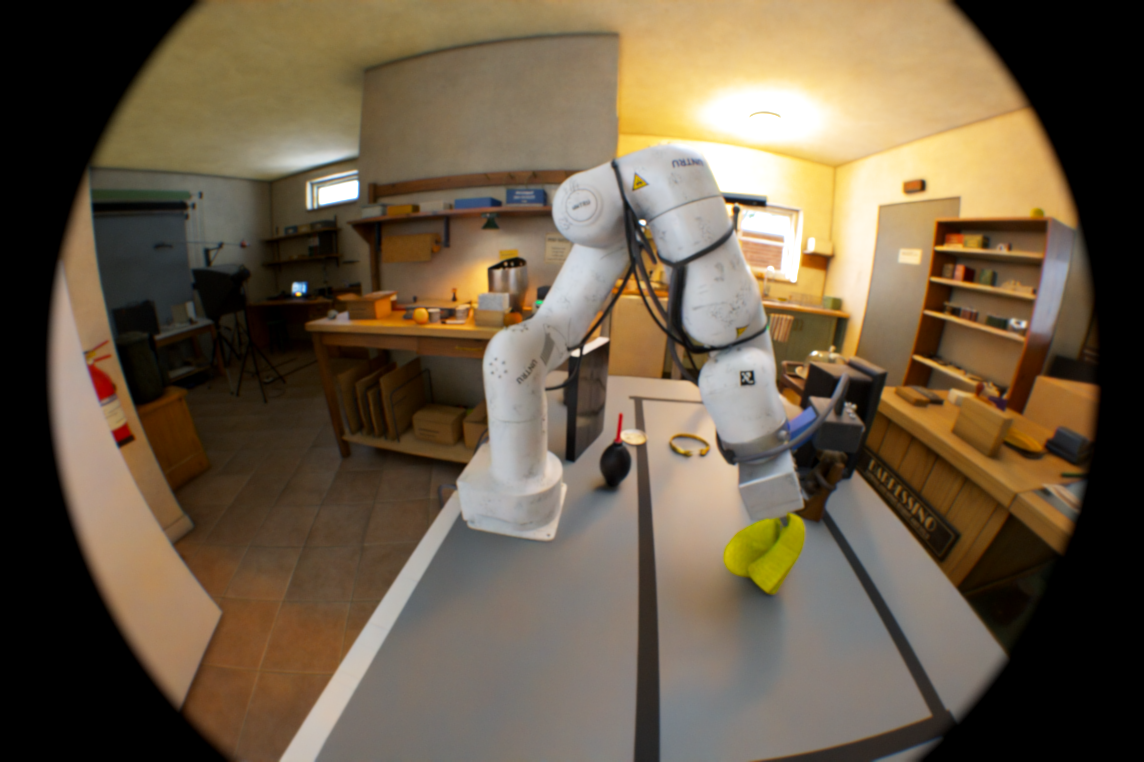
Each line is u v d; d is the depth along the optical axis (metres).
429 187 1.821
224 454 1.609
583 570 0.386
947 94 1.012
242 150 2.286
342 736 0.158
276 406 2.350
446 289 2.042
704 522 0.466
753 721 0.191
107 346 0.658
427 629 0.285
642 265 0.290
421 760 0.158
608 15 1.252
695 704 0.217
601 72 1.519
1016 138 0.842
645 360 3.272
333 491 1.527
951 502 0.448
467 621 0.303
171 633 0.465
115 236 1.595
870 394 0.490
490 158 1.753
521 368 0.382
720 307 0.277
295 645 0.725
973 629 0.193
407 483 1.689
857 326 2.759
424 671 0.239
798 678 0.221
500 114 1.657
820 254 3.145
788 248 3.415
